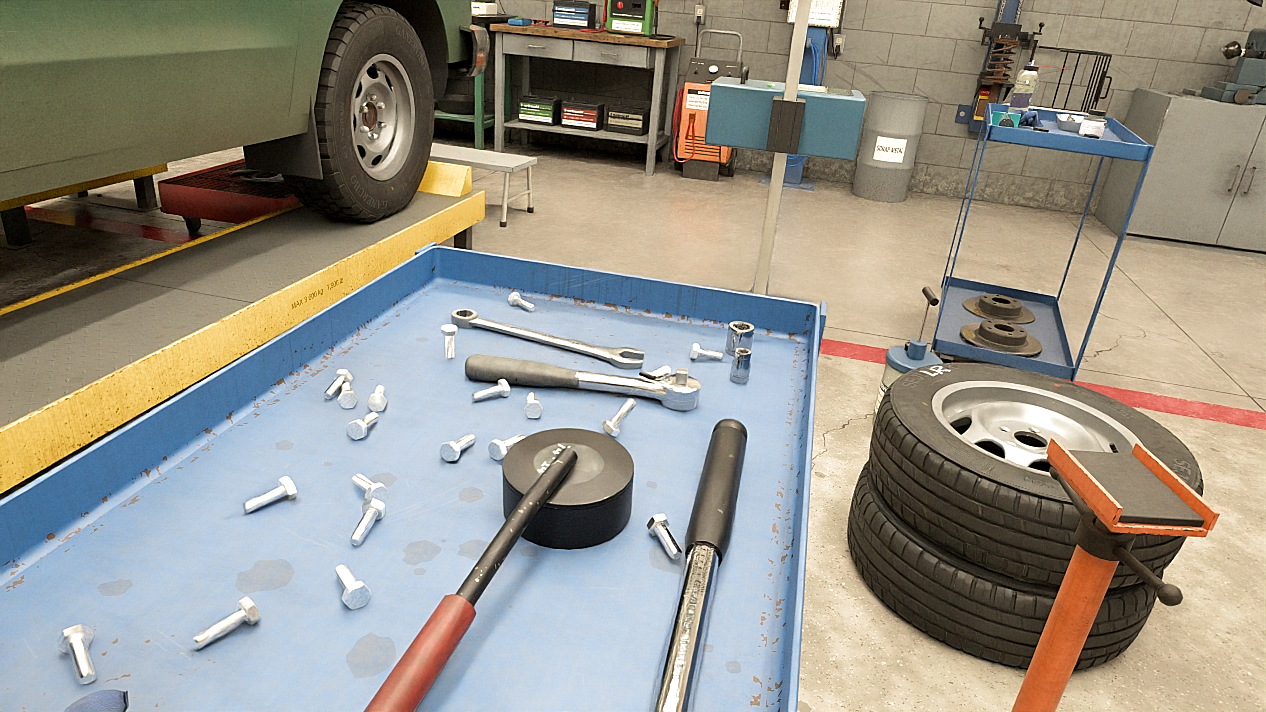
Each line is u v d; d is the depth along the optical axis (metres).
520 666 0.396
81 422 1.656
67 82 1.608
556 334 0.776
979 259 4.164
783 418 0.656
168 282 2.250
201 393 0.550
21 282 2.881
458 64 3.584
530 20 5.658
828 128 2.572
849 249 4.137
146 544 0.455
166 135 1.903
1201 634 1.666
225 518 0.482
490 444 0.564
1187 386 2.857
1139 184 2.214
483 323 0.767
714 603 0.449
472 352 0.724
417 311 0.801
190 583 0.430
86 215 3.654
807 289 3.499
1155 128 4.608
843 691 1.454
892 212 4.986
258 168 2.538
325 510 0.497
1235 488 2.227
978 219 5.004
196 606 0.415
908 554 1.574
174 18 1.844
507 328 0.761
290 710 0.362
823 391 2.585
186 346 1.910
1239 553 1.943
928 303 2.221
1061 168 5.326
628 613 0.436
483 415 0.621
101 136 1.725
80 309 2.036
